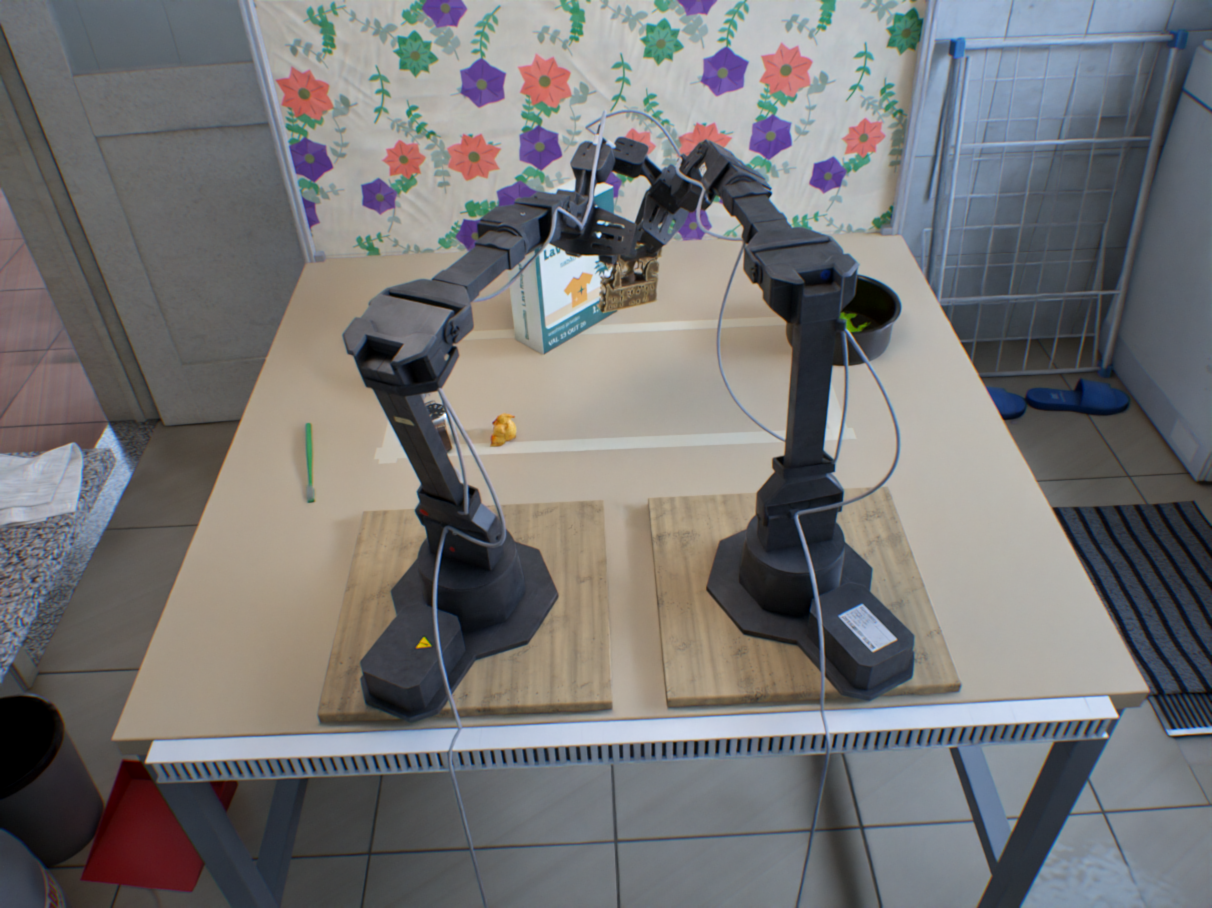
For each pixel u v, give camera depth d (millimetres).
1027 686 1157
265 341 2659
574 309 1731
